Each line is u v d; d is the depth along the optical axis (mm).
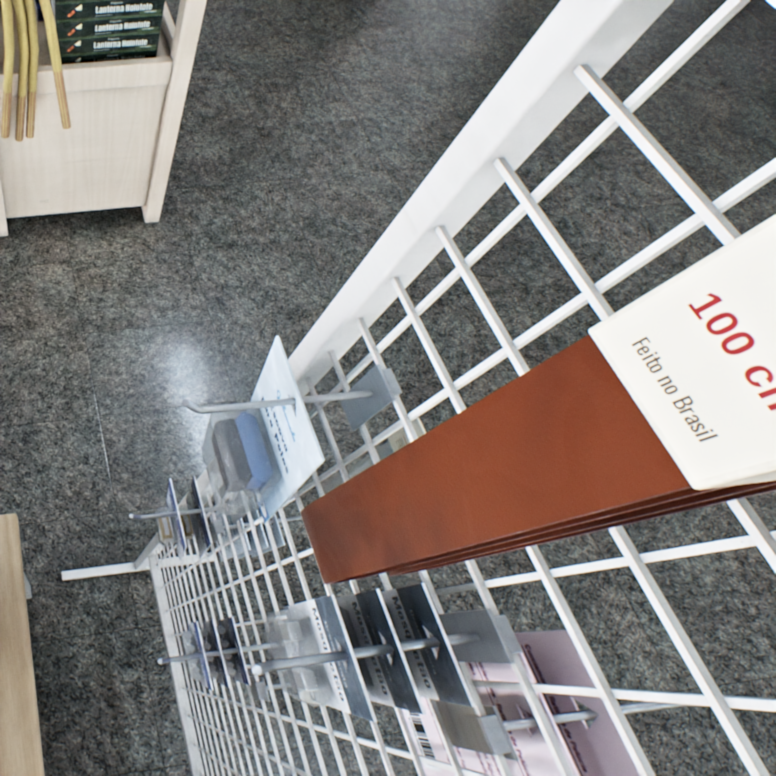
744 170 2433
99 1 1541
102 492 1775
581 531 187
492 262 2199
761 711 1508
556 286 2147
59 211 2208
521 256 2213
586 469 133
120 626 1598
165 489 1780
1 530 902
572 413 135
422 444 188
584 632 1594
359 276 387
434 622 323
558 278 2164
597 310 237
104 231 2266
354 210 2321
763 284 97
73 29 1600
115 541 1706
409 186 2384
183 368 1980
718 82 2703
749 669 1553
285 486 457
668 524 1734
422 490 191
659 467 117
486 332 2051
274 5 2985
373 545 224
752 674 1548
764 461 100
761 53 2807
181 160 2452
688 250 2229
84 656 1563
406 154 2472
